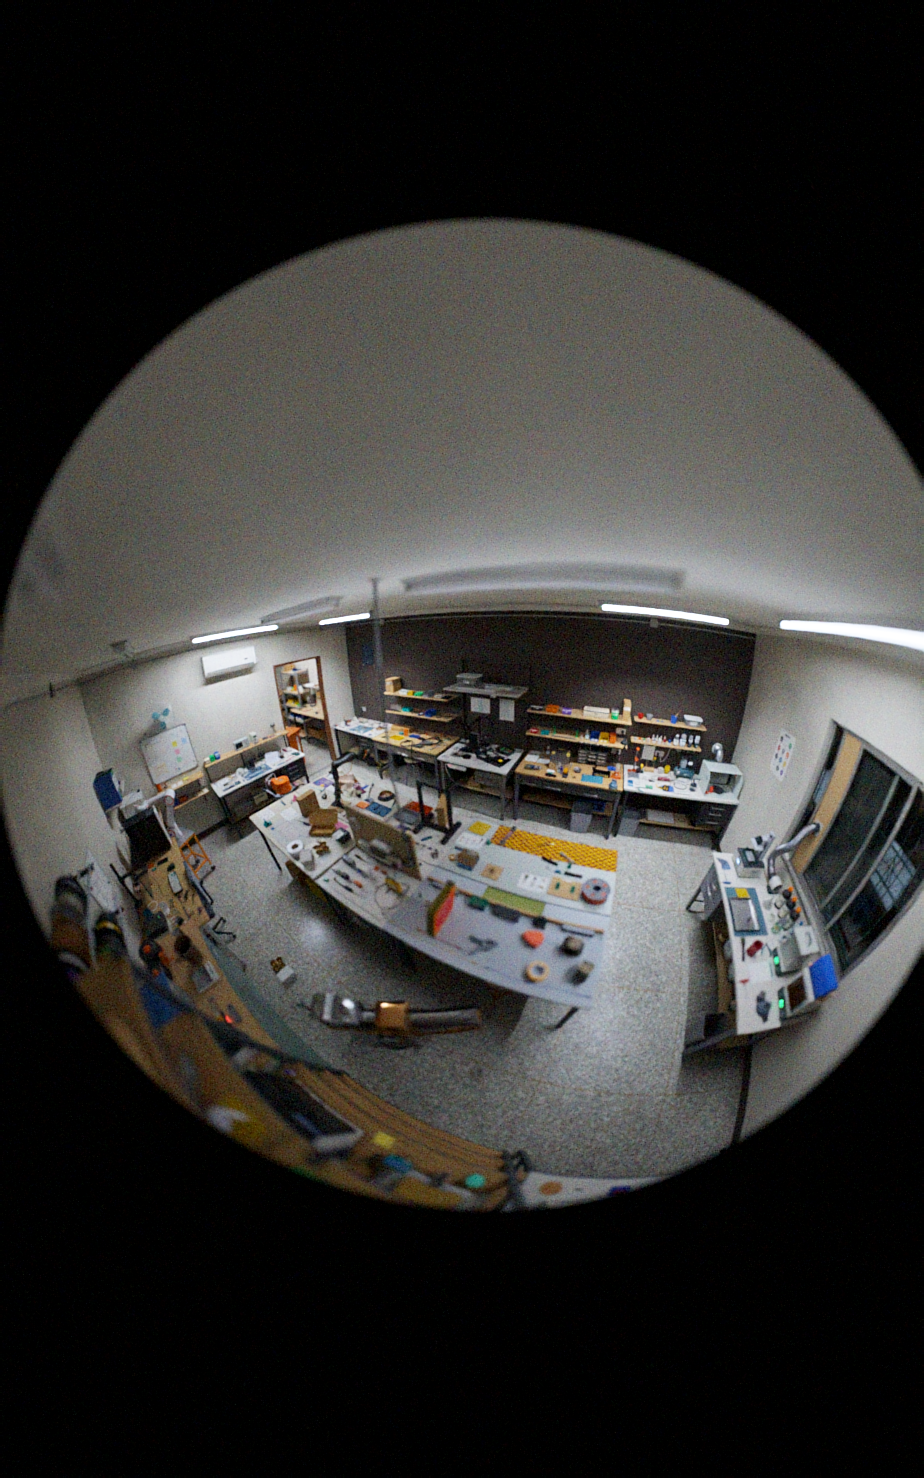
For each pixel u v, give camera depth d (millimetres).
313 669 5607
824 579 339
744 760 2408
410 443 234
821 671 1144
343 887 1658
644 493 327
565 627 3264
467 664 3929
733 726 2659
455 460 286
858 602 318
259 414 105
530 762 3573
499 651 3712
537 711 3420
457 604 3338
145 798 1731
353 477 291
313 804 2419
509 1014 1302
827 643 1044
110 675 1251
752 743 2272
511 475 332
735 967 808
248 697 3259
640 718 3072
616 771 3112
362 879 1759
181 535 242
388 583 1360
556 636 3343
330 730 4821
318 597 1511
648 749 3232
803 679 1395
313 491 300
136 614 493
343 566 845
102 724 1177
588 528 547
